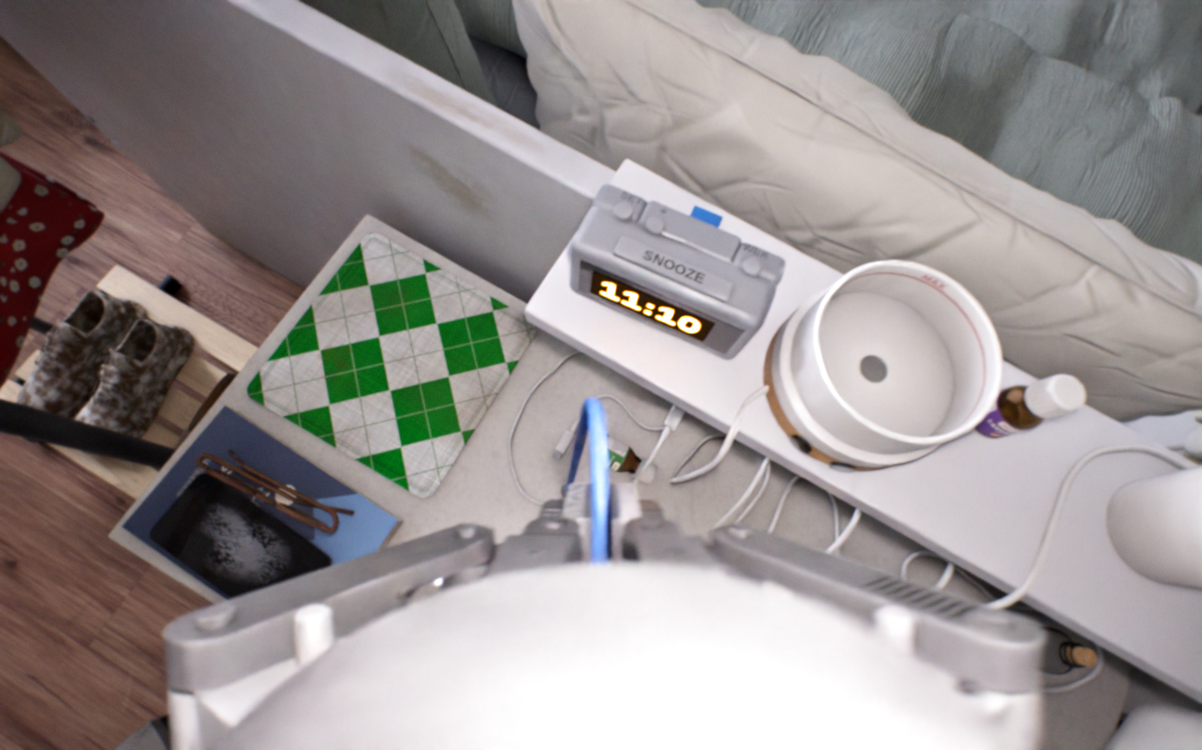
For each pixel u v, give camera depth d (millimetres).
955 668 86
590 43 447
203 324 1215
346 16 578
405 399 613
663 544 105
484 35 914
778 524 610
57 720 1144
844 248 471
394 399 612
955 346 363
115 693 1164
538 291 401
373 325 632
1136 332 401
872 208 424
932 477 386
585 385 636
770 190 460
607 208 349
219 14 500
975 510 382
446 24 629
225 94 642
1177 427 745
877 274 352
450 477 599
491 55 966
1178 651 367
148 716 1157
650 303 360
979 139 786
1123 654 374
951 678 86
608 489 169
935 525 378
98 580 1216
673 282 338
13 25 820
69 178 1452
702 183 508
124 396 1099
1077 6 972
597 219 345
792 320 369
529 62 539
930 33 809
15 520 1235
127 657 1182
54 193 895
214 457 532
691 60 422
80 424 524
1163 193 736
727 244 347
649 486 611
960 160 411
